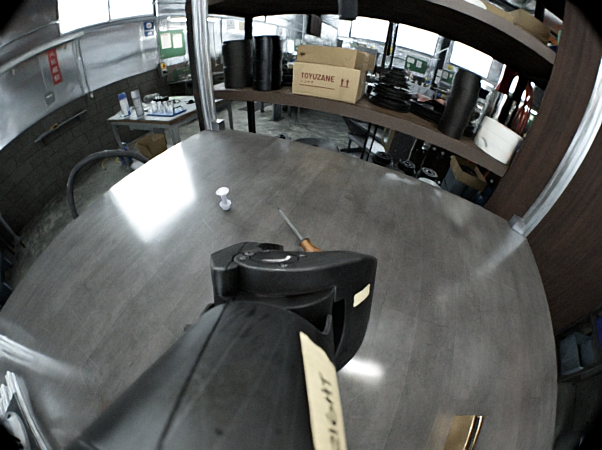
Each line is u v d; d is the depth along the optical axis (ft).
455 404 0.530
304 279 0.292
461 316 0.840
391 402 0.590
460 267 1.067
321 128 10.319
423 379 0.643
